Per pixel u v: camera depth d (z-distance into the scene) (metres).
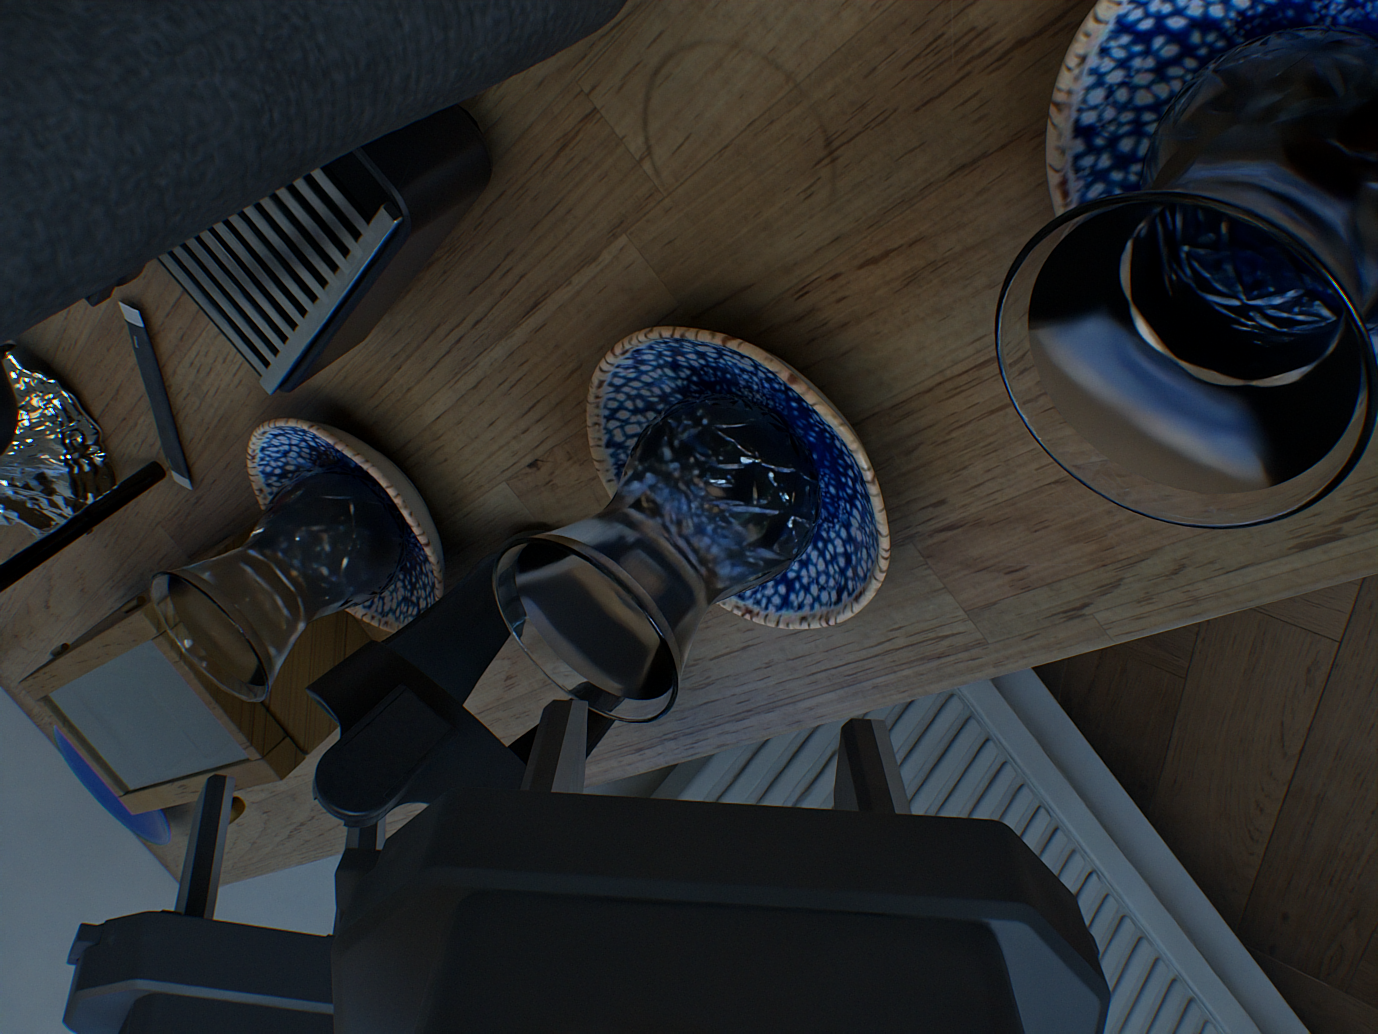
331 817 0.880
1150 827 1.834
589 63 0.405
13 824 1.133
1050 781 1.631
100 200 0.270
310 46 0.299
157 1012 0.429
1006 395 0.387
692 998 0.196
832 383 0.422
